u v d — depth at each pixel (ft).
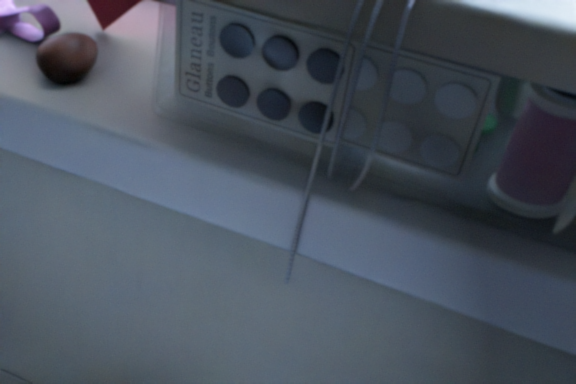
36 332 1.765
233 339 1.484
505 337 1.204
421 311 1.252
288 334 1.411
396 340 1.305
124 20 1.487
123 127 1.238
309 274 1.319
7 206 1.589
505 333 1.200
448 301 1.105
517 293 1.048
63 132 1.282
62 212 1.523
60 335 1.729
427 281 1.104
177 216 1.390
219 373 1.551
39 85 1.322
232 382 1.547
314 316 1.361
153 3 1.538
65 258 1.589
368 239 1.114
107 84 1.327
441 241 1.064
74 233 1.538
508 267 1.035
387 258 1.116
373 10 0.964
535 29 0.904
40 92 1.307
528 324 1.064
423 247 1.079
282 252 1.322
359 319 1.318
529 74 0.932
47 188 1.508
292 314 1.382
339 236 1.135
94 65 1.370
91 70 1.358
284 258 1.326
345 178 1.152
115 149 1.248
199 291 1.460
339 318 1.337
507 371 1.234
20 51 1.401
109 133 1.239
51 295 1.671
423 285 1.111
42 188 1.514
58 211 1.527
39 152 1.331
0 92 1.309
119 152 1.248
